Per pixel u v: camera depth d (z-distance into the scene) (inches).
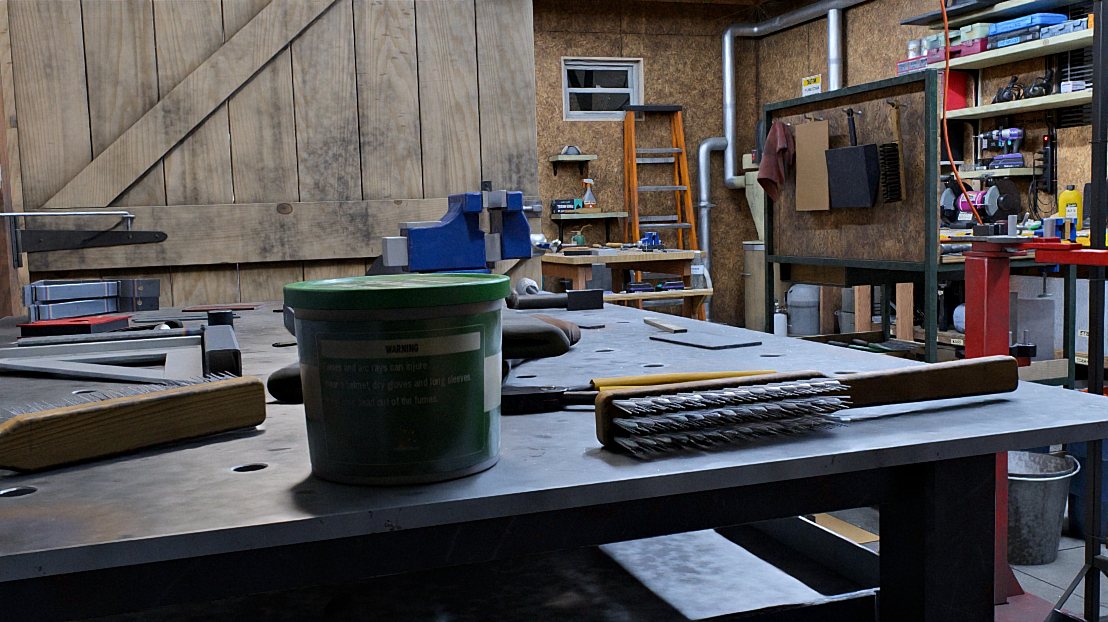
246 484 18.58
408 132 87.37
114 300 57.28
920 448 20.05
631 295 205.22
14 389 30.72
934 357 121.73
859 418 22.51
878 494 24.21
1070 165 223.47
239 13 82.70
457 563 20.99
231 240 83.20
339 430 18.11
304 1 83.38
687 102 336.39
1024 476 112.20
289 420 24.48
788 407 20.89
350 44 85.41
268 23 82.72
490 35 88.75
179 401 21.83
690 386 20.94
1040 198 232.53
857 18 291.57
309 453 19.19
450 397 18.12
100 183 80.06
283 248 84.43
